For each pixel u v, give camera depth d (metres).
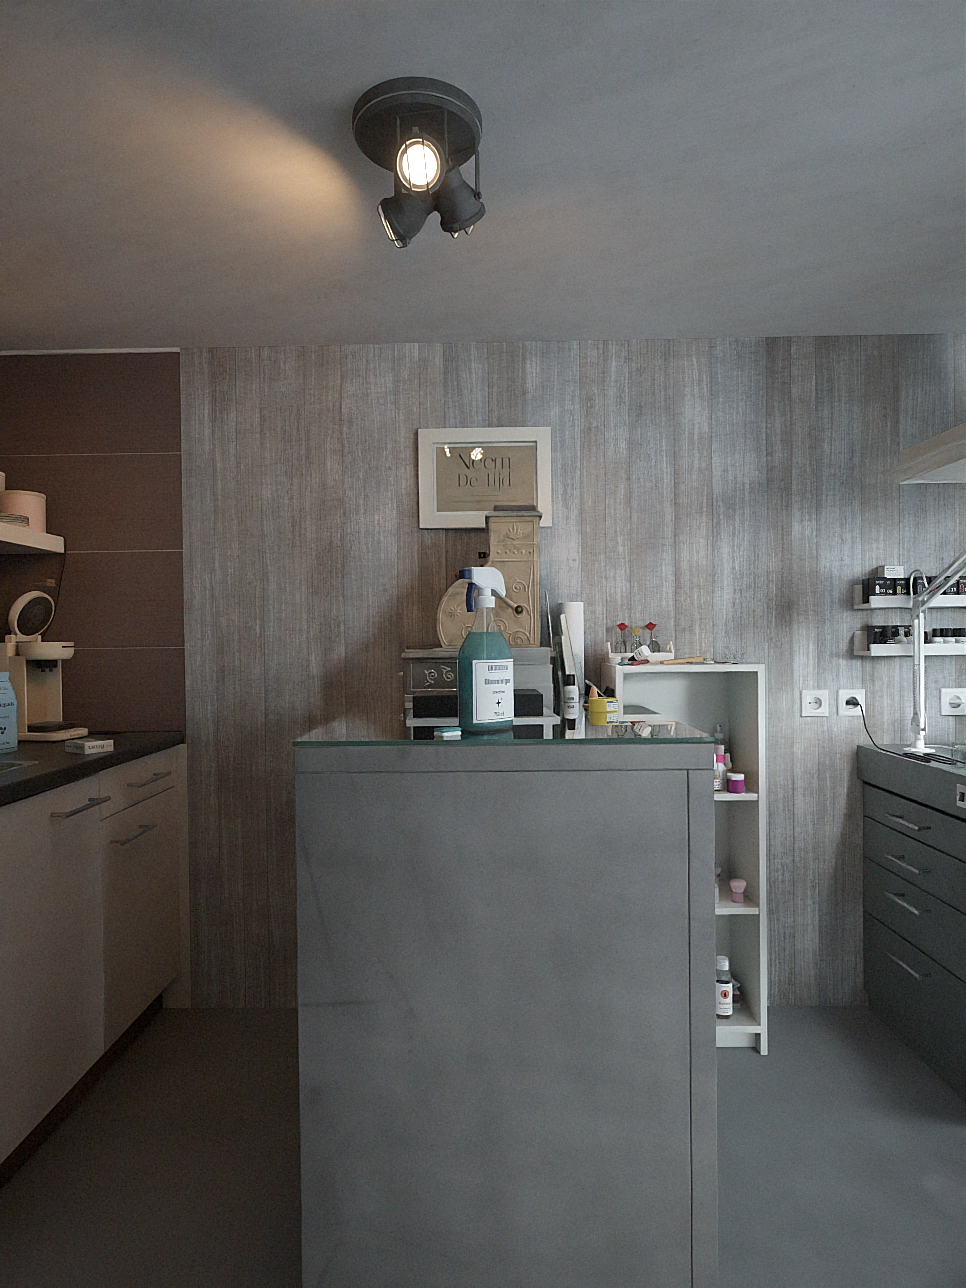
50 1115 1.796
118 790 2.018
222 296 2.035
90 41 1.170
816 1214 1.518
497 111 1.336
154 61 1.212
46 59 1.205
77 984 1.808
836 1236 1.462
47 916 1.689
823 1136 1.755
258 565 2.388
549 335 2.322
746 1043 2.141
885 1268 1.387
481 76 1.252
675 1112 1.162
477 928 1.163
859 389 2.349
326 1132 1.171
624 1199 1.165
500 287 2.002
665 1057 1.161
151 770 2.215
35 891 1.646
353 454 2.379
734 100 1.315
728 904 2.129
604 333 2.312
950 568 2.035
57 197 1.576
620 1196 1.165
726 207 1.642
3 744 1.965
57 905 1.728
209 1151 1.728
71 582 2.399
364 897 1.166
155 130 1.374
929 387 2.345
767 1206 1.541
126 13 1.119
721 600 2.365
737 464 2.359
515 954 1.163
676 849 1.156
